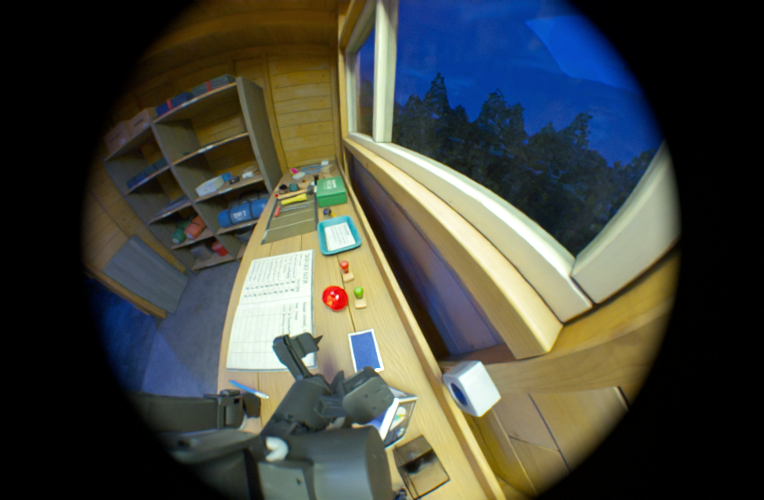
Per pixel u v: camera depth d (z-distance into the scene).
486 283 0.130
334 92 1.096
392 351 0.313
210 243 1.311
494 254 0.143
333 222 0.661
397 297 0.359
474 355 0.198
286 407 0.075
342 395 0.090
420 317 0.474
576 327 0.057
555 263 0.084
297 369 0.122
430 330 0.413
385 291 0.441
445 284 0.308
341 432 0.054
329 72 0.960
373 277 0.477
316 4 0.271
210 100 0.493
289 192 0.937
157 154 0.522
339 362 0.286
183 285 1.008
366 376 0.110
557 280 0.081
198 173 0.817
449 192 0.206
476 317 0.225
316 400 0.094
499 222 0.138
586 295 0.056
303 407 0.081
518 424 0.098
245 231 1.495
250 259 0.491
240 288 0.393
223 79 0.411
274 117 1.026
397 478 0.091
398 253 0.554
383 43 0.224
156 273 0.666
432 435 0.160
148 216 0.556
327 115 1.268
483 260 0.137
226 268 1.367
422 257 0.387
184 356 0.534
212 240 1.484
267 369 0.239
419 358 0.288
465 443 0.117
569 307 0.068
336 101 1.167
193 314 0.852
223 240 1.172
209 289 1.114
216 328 0.847
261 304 0.358
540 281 0.098
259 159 0.894
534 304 0.095
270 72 0.750
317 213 0.732
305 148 1.424
